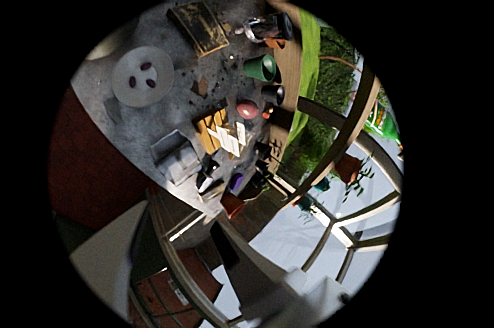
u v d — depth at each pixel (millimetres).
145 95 109
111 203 758
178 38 68
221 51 128
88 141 338
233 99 241
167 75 107
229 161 411
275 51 169
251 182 784
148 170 204
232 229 683
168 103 153
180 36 66
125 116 109
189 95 169
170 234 725
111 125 97
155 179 231
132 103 98
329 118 238
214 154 330
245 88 237
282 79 246
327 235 441
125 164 751
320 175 243
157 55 71
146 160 188
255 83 243
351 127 103
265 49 161
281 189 678
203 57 123
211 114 207
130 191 928
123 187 832
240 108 235
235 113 279
